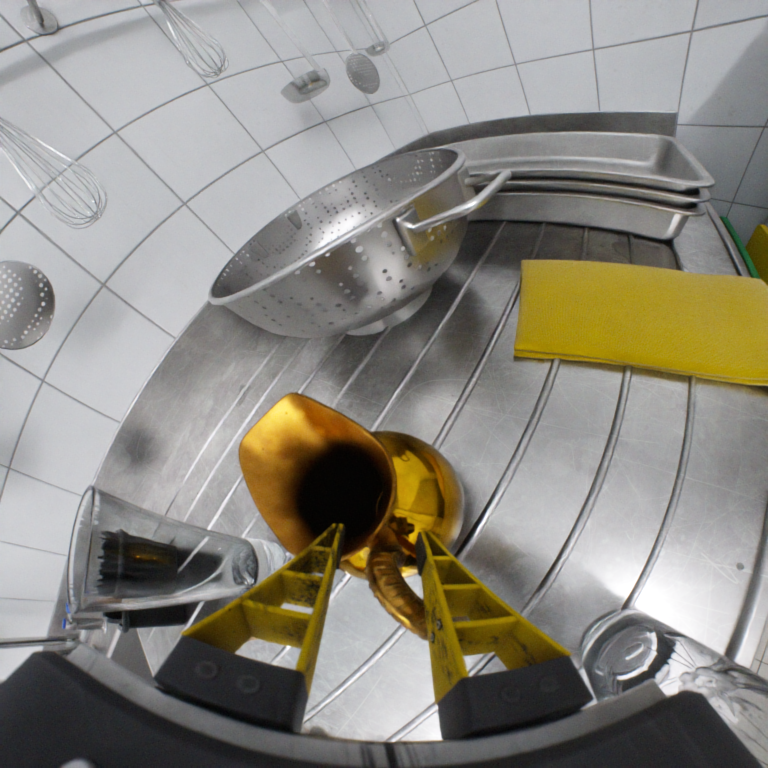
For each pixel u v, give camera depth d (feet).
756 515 0.193
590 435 0.531
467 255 1.106
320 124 1.328
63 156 0.324
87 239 0.722
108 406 1.070
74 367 0.871
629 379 0.528
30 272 0.438
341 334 1.161
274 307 0.651
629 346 0.545
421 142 1.987
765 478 0.209
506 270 0.947
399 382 0.889
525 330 0.732
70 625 0.618
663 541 0.309
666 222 0.546
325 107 1.266
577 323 0.658
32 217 0.450
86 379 0.939
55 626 0.613
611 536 0.391
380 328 1.062
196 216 1.121
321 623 0.165
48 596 0.659
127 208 0.813
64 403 0.853
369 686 0.387
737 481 0.256
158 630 0.692
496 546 0.505
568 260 0.805
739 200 0.668
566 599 0.363
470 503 0.589
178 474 1.231
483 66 1.081
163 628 0.692
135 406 1.157
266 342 1.485
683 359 0.440
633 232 0.708
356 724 0.311
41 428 0.749
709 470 0.316
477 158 1.466
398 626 0.477
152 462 1.296
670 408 0.442
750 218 0.680
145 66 0.412
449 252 0.683
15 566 0.524
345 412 0.923
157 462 1.322
